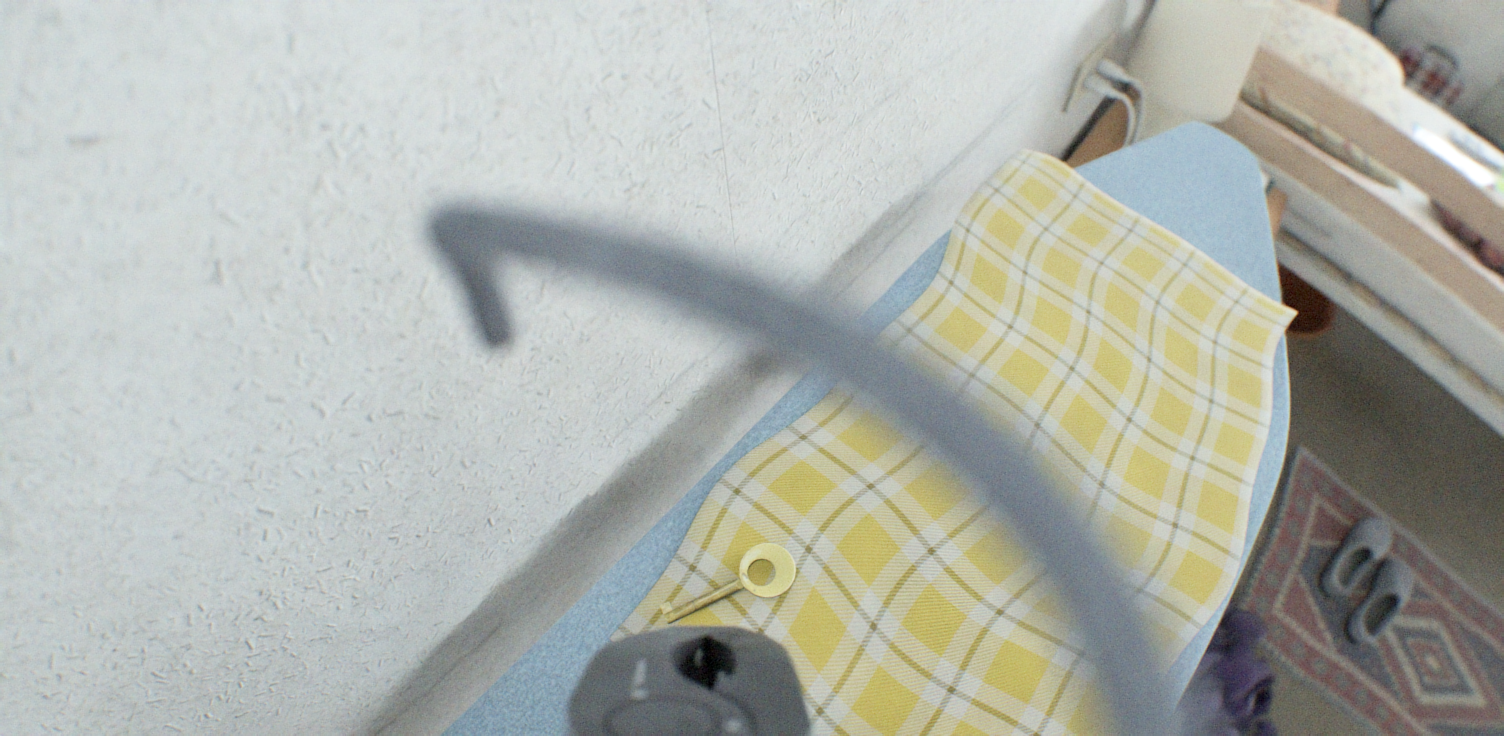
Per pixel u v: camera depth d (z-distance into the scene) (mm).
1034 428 418
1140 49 846
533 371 305
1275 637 1041
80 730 169
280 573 234
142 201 124
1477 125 1678
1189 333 451
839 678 345
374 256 198
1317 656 1005
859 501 400
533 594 445
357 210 183
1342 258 1013
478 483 319
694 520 398
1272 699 986
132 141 114
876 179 484
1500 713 850
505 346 85
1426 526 1115
